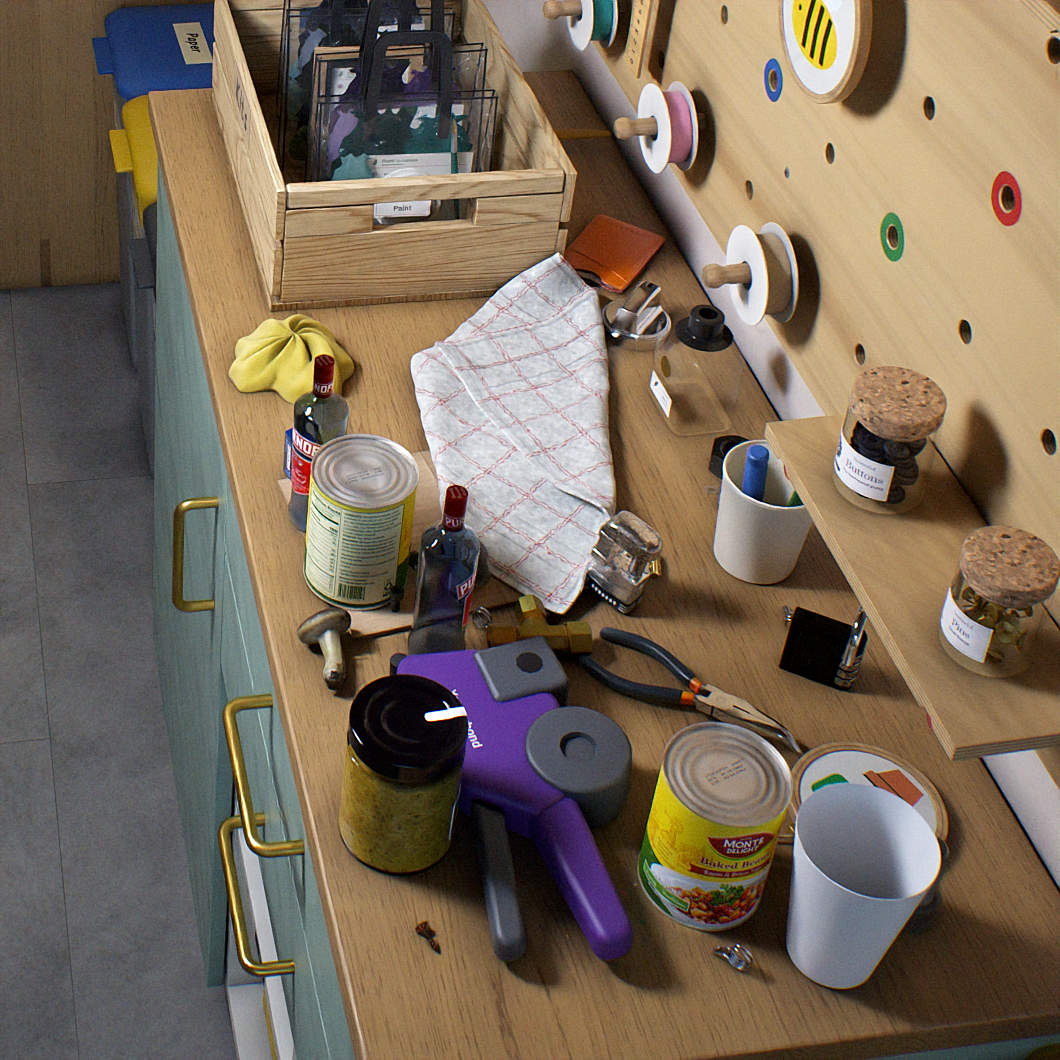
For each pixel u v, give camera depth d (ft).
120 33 9.101
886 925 3.502
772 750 3.748
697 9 5.192
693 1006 3.635
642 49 5.388
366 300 5.441
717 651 4.389
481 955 3.713
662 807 3.708
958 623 3.488
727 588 4.558
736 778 3.690
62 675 8.049
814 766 4.089
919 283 4.070
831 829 3.704
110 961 6.930
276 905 4.757
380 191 5.229
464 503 4.071
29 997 6.801
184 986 6.855
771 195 4.788
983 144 3.783
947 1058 3.706
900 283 4.153
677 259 5.686
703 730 3.784
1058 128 3.522
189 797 6.761
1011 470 3.751
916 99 4.036
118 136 8.395
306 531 4.474
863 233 4.310
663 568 4.608
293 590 4.511
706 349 4.907
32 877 7.217
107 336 9.981
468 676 4.146
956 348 3.933
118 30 9.127
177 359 6.297
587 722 4.019
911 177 4.077
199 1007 6.788
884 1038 3.602
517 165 5.758
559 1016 3.609
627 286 5.545
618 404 5.117
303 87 5.906
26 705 7.909
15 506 8.895
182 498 6.399
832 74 4.179
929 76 3.977
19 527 8.780
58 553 8.648
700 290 5.559
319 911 4.112
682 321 5.002
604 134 6.144
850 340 4.405
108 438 9.312
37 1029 6.699
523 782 3.914
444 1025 3.586
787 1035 3.590
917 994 3.670
